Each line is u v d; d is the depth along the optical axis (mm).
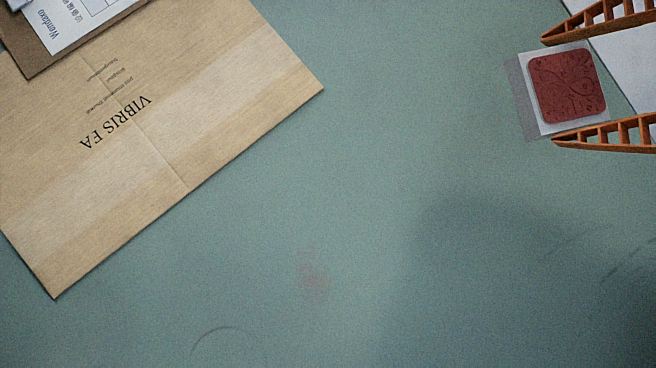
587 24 1118
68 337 1258
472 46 1332
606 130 1102
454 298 1265
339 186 1295
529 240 1279
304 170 1299
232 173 1299
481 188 1293
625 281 1268
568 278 1269
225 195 1293
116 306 1266
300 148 1305
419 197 1291
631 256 1274
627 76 1962
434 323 1259
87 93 1318
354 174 1298
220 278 1272
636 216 1284
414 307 1263
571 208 1287
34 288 1271
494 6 1343
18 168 1299
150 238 1283
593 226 1282
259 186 1296
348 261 1275
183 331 1259
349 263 1275
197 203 1292
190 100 1315
